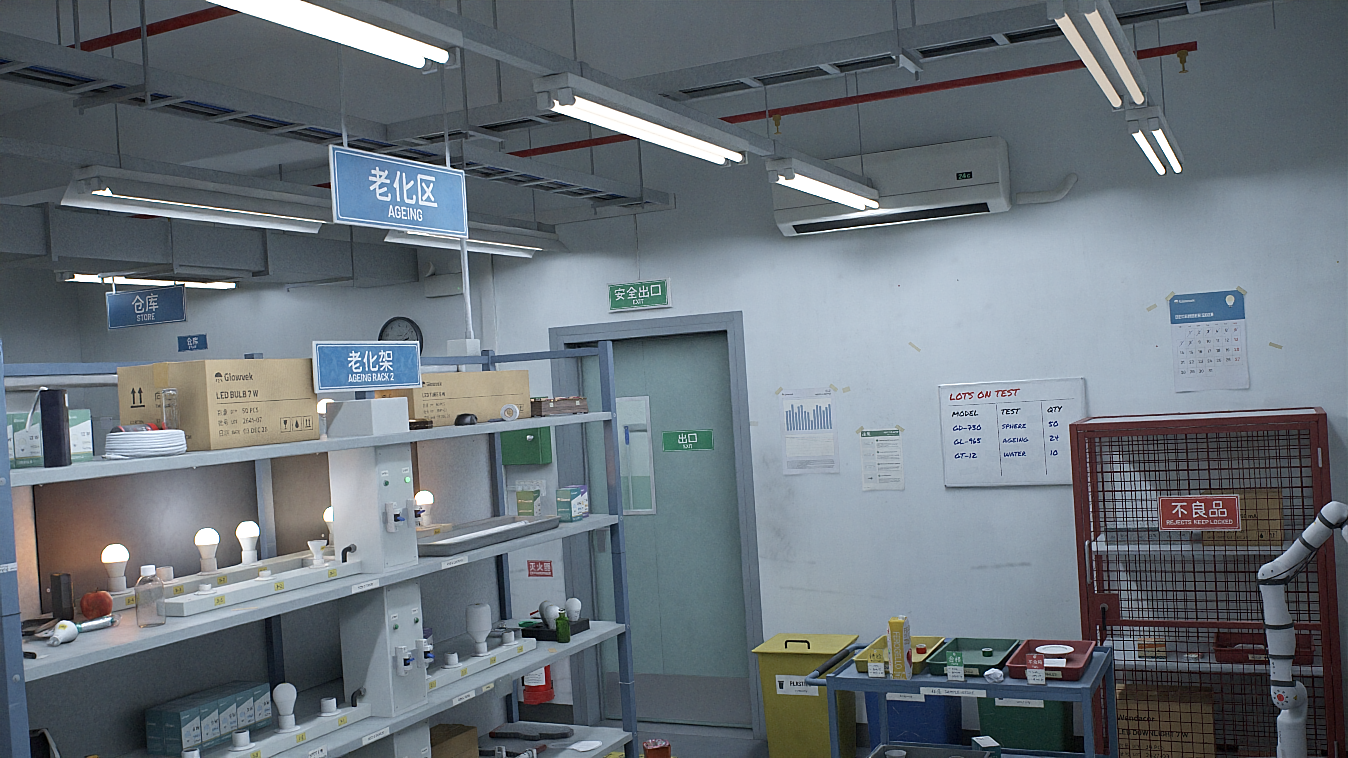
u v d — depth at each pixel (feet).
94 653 8.333
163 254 17.986
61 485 10.186
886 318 19.511
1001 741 17.405
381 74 15.400
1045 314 18.458
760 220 20.376
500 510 15.763
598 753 14.270
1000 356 18.764
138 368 10.128
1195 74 17.456
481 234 19.192
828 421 19.968
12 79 10.540
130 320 21.421
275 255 20.029
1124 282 17.960
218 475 11.714
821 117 19.868
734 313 20.606
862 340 19.691
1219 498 15.816
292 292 24.746
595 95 10.948
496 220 19.971
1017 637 18.783
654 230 21.220
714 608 21.521
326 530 12.996
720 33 13.413
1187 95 17.510
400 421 11.601
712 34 13.454
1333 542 15.241
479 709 15.268
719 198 20.679
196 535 11.434
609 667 22.463
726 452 21.331
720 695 21.519
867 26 12.706
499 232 19.781
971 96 18.827
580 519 14.611
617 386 22.210
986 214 18.787
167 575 10.574
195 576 10.944
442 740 13.618
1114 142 17.957
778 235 20.248
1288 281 17.028
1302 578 17.065
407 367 12.051
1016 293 18.632
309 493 12.800
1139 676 18.036
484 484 15.639
